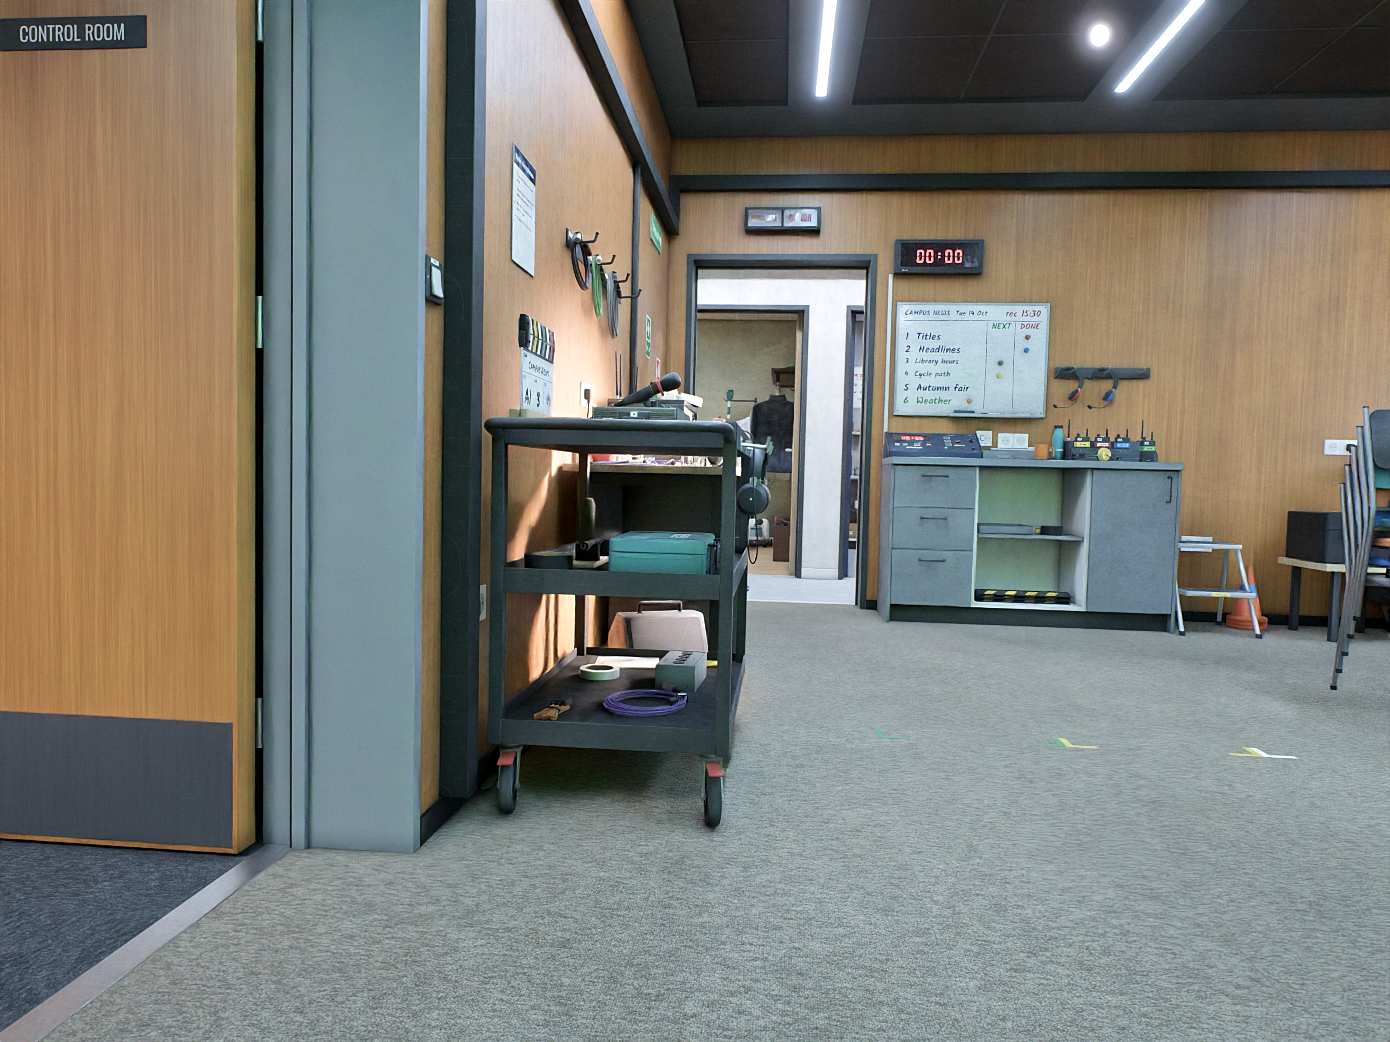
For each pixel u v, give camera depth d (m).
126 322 1.767
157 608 1.790
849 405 7.190
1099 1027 1.305
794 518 7.273
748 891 1.708
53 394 1.789
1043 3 3.893
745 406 10.729
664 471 2.928
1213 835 2.040
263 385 1.819
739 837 1.963
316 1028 1.259
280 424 1.820
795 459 7.250
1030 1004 1.359
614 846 1.900
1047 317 5.297
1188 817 2.148
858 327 10.562
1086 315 5.296
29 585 1.813
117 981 1.361
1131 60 4.335
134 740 1.806
